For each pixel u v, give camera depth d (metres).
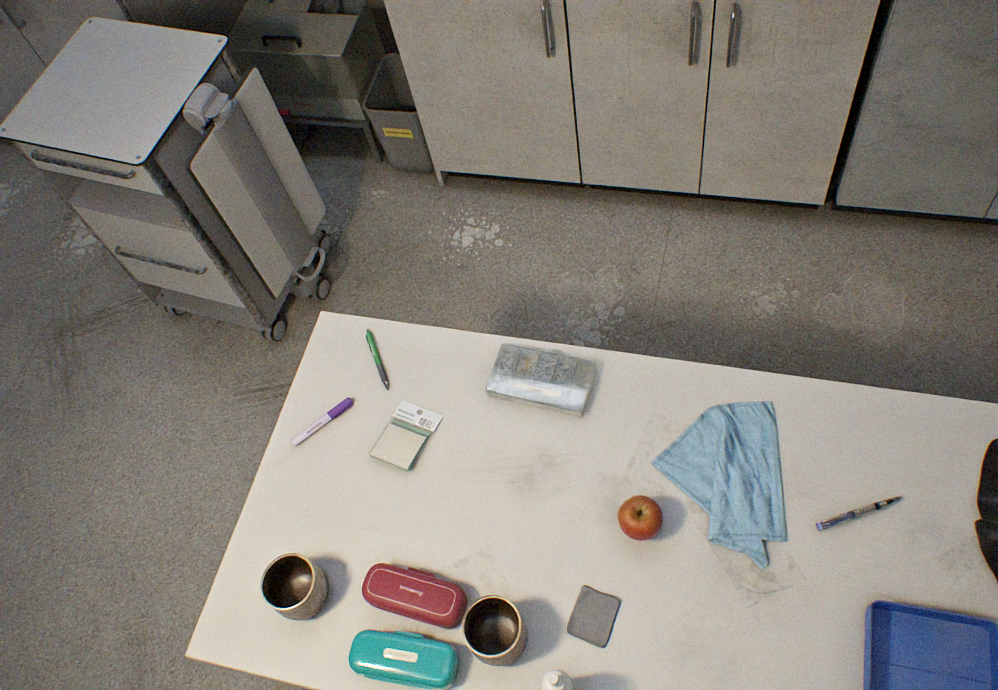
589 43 2.268
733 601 1.288
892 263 2.566
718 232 2.715
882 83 2.155
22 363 2.873
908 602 1.251
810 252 2.628
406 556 1.399
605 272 2.704
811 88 2.221
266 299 2.624
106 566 2.459
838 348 2.455
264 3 2.848
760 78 2.232
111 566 2.457
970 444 1.352
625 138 2.539
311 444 1.528
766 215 2.720
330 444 1.523
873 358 2.424
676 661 1.259
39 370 2.847
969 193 2.400
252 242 2.315
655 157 2.578
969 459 1.341
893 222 2.637
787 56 2.154
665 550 1.341
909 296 2.503
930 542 1.288
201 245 2.279
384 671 1.272
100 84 2.152
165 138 2.060
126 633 2.351
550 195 2.892
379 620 1.354
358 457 1.502
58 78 2.189
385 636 1.298
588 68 2.343
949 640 1.213
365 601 1.372
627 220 2.792
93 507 2.561
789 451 1.391
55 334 2.914
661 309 2.607
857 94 2.428
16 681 2.330
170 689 2.257
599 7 2.163
